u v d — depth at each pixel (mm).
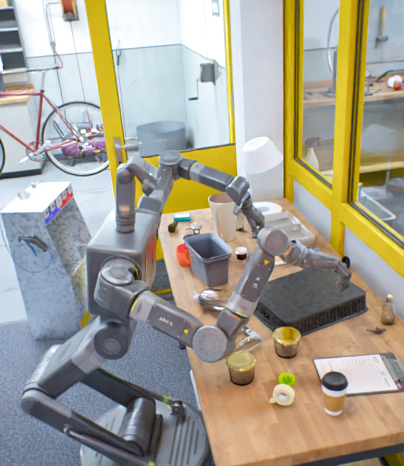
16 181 5928
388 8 4775
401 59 4993
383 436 1271
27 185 5769
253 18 2583
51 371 1793
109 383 2058
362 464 1891
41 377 1822
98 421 2129
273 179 2963
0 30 5717
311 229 2360
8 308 3450
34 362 2911
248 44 2630
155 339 3028
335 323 1696
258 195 2988
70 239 3033
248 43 2628
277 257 2140
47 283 2916
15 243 2823
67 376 1775
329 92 4584
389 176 5235
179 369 2772
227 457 1243
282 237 1288
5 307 3464
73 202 3175
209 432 1318
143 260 1546
